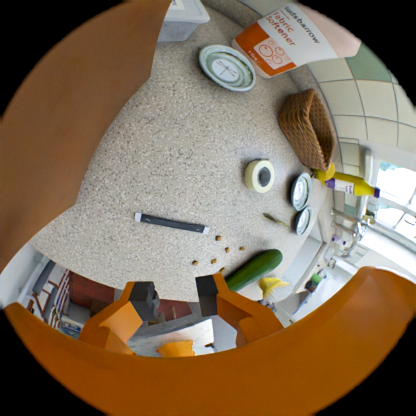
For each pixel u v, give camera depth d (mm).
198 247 216
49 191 52
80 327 561
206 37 91
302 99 152
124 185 140
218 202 205
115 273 164
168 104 127
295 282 780
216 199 202
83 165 97
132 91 95
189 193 180
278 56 91
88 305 934
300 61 81
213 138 168
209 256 234
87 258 138
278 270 402
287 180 266
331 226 620
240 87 138
